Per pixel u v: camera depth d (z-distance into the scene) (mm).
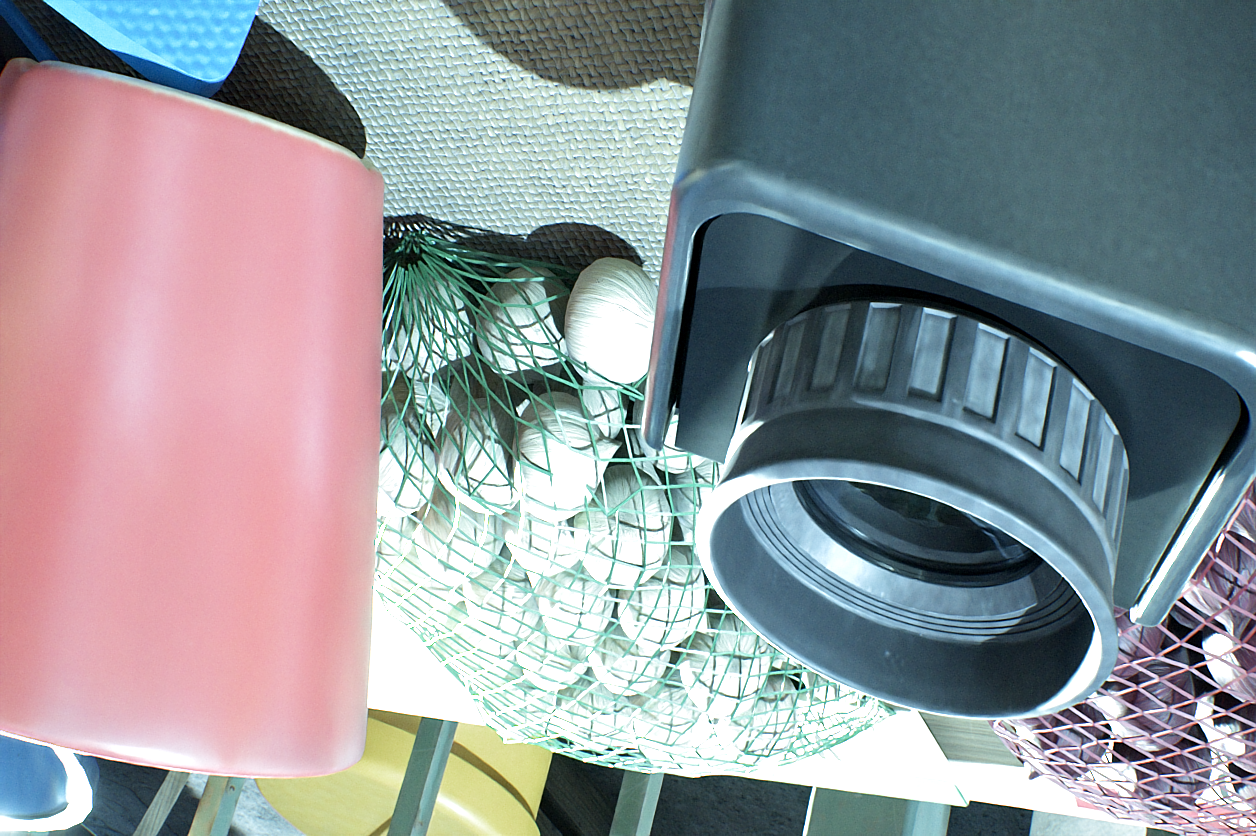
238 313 332
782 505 241
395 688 637
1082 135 216
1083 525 214
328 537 346
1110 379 220
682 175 218
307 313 342
